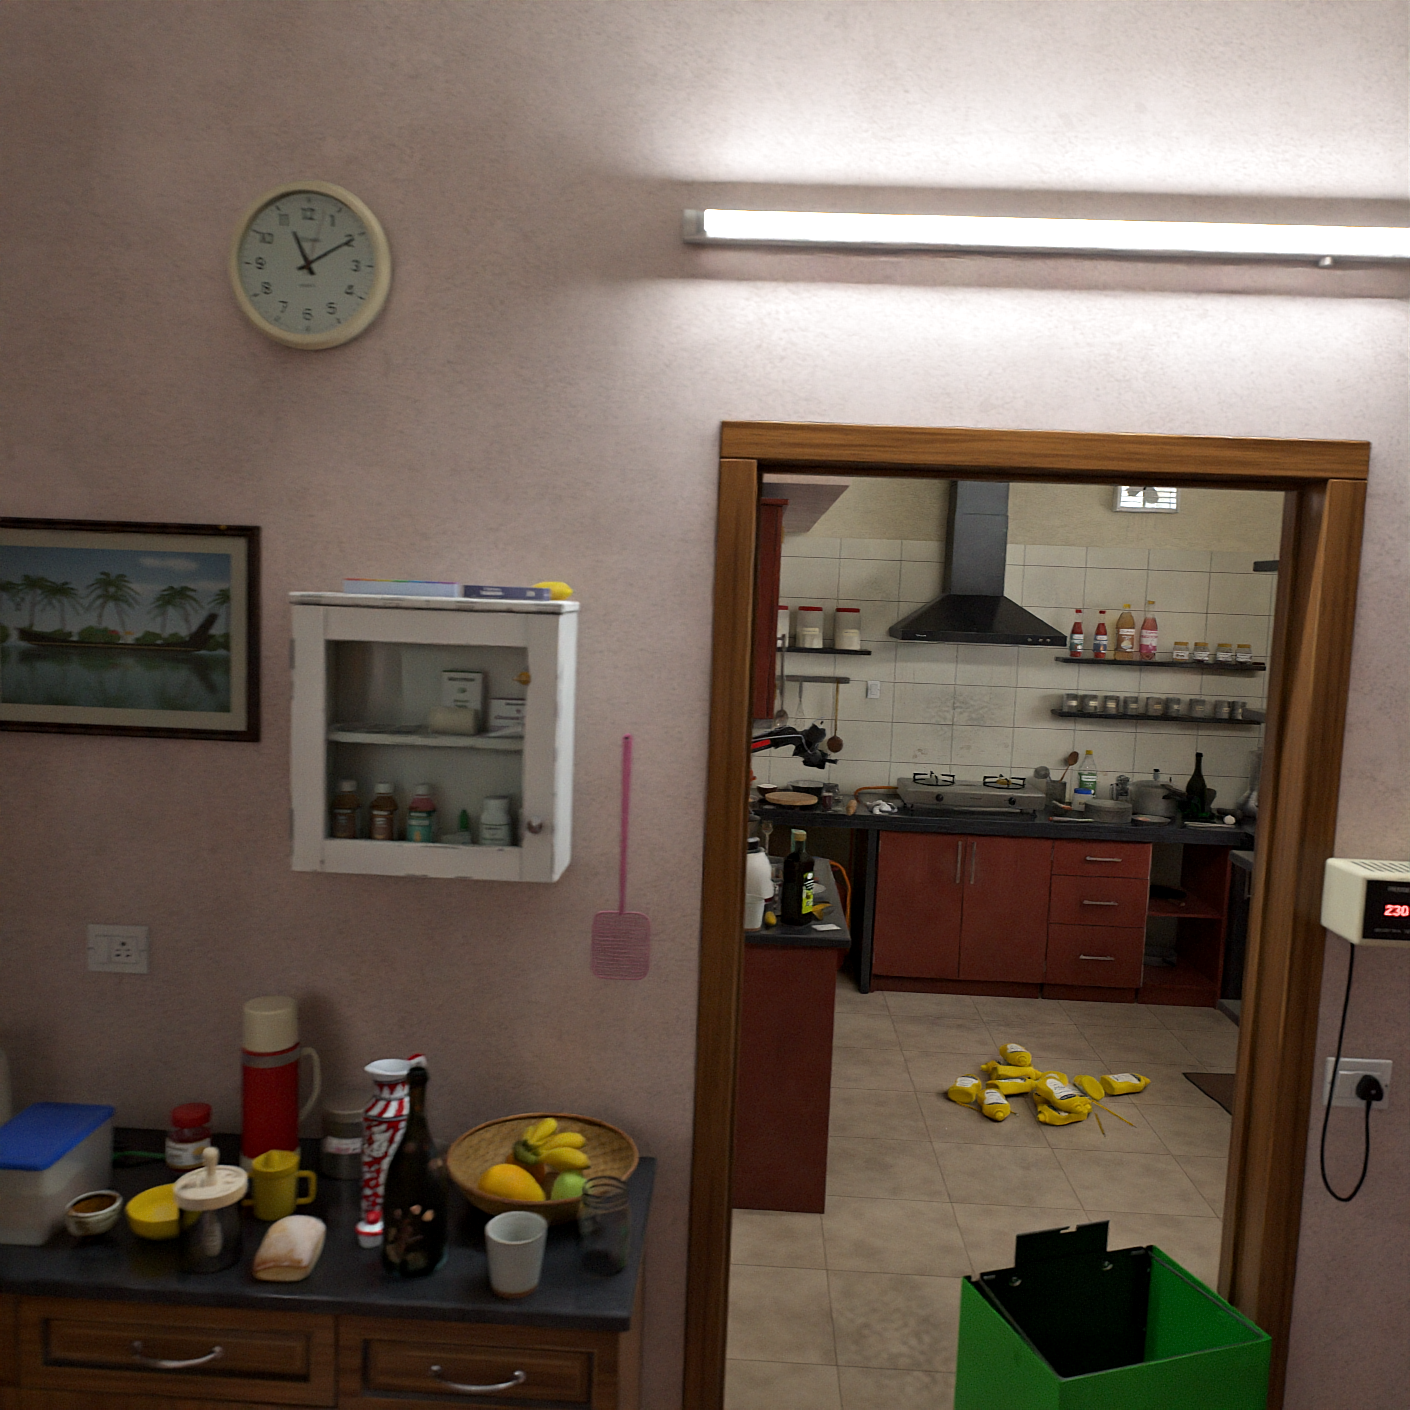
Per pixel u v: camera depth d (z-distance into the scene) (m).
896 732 5.906
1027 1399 1.947
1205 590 5.778
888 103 1.960
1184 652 5.689
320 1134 2.174
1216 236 1.896
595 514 2.045
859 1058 4.683
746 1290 3.098
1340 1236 2.114
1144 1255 2.254
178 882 2.138
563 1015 2.133
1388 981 2.066
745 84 1.966
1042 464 1.997
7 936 2.161
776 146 1.974
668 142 1.980
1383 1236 2.111
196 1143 2.002
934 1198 3.611
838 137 1.968
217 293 2.035
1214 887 5.481
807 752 4.052
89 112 2.015
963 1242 3.370
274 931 2.139
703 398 2.019
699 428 2.024
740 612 2.041
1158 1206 3.615
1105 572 5.789
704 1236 2.152
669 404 2.022
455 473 2.048
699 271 1.999
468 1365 1.700
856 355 2.002
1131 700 5.721
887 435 2.002
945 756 5.907
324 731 1.931
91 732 2.101
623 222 1.996
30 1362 1.726
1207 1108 4.339
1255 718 2.374
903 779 5.694
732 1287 3.109
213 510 2.071
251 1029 1.989
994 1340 2.041
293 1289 1.695
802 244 1.975
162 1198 1.877
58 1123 1.892
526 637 1.902
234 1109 2.176
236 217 2.021
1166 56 1.935
